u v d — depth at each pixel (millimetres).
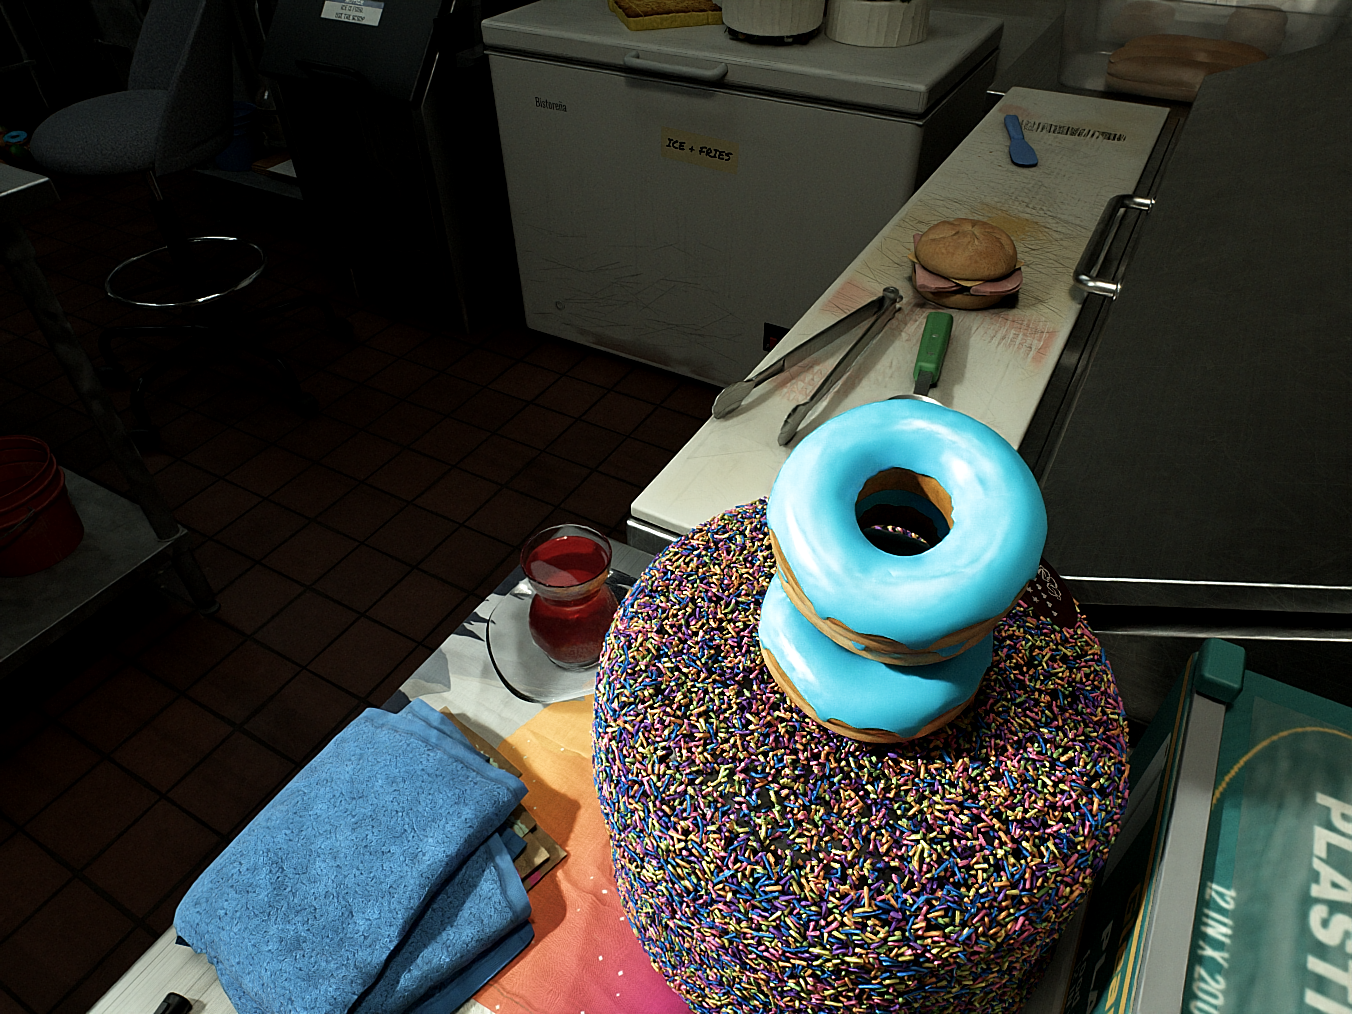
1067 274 952
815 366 819
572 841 488
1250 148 994
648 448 2237
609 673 390
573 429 2300
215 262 2358
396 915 415
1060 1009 423
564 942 447
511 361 2551
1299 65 1183
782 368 798
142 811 1492
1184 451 580
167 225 2179
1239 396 608
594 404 2384
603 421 2325
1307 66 1166
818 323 878
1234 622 664
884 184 1823
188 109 1888
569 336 2552
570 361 2548
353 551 1963
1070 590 525
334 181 2485
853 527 299
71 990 1280
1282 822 367
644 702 371
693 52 1861
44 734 1609
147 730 1614
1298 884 347
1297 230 783
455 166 2332
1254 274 745
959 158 1211
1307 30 1773
